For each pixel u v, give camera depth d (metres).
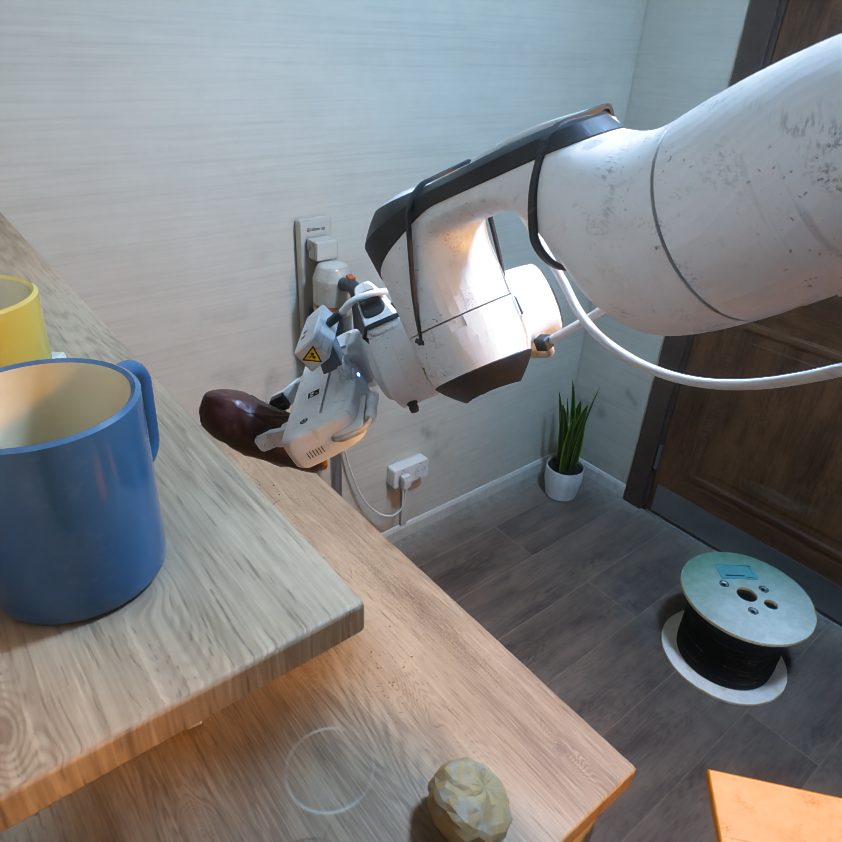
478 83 1.728
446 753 0.723
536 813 0.671
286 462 0.695
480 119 1.783
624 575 2.232
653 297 0.328
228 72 1.333
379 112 1.584
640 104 2.097
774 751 1.695
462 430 2.317
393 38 1.525
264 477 1.150
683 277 0.308
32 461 0.245
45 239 1.256
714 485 2.278
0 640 0.283
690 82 1.955
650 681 1.865
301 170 1.522
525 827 0.658
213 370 1.601
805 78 0.251
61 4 1.121
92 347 0.538
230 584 0.317
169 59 1.257
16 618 0.288
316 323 0.637
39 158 1.195
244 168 1.437
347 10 1.431
